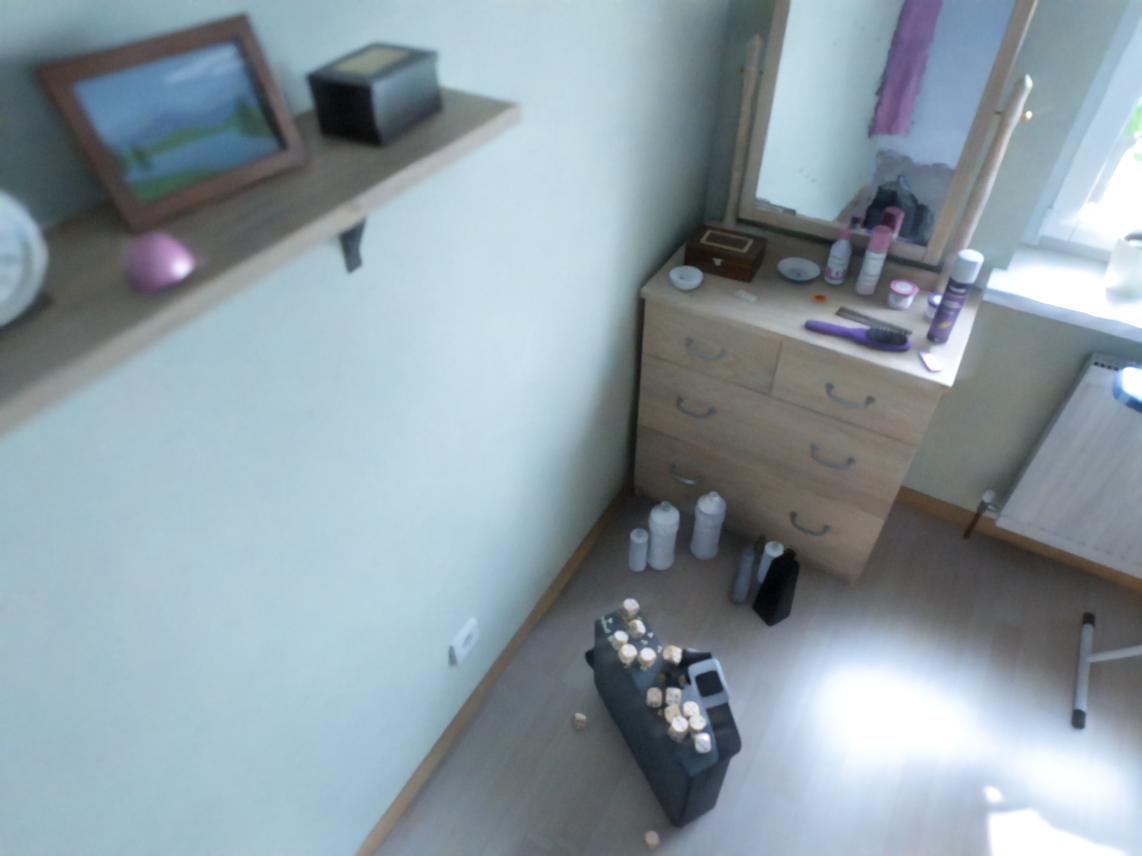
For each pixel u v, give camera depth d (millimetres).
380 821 1624
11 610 718
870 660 1953
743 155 1829
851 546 1995
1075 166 1687
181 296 540
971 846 1625
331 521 1106
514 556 1771
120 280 557
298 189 666
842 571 2073
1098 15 1404
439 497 1361
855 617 2048
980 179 1584
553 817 1680
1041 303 1680
